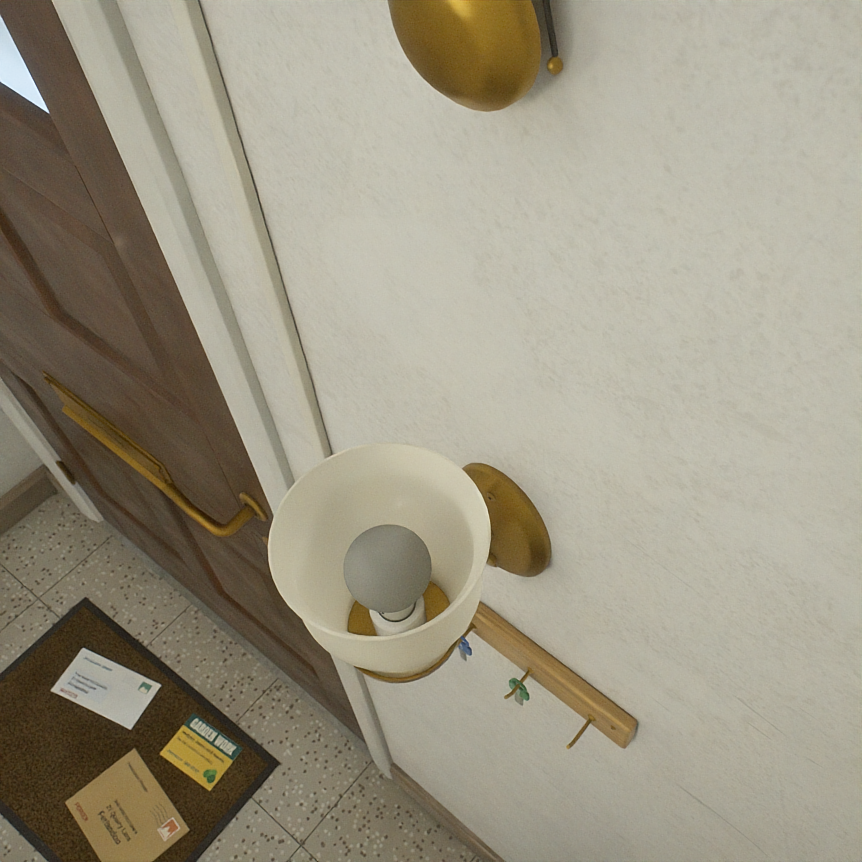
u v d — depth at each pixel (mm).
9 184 1120
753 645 674
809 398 469
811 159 379
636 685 869
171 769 2196
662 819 1086
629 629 796
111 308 1188
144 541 2341
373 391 814
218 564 1922
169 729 2244
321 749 2213
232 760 2200
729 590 645
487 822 1827
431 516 723
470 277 595
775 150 387
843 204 383
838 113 359
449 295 626
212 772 2187
